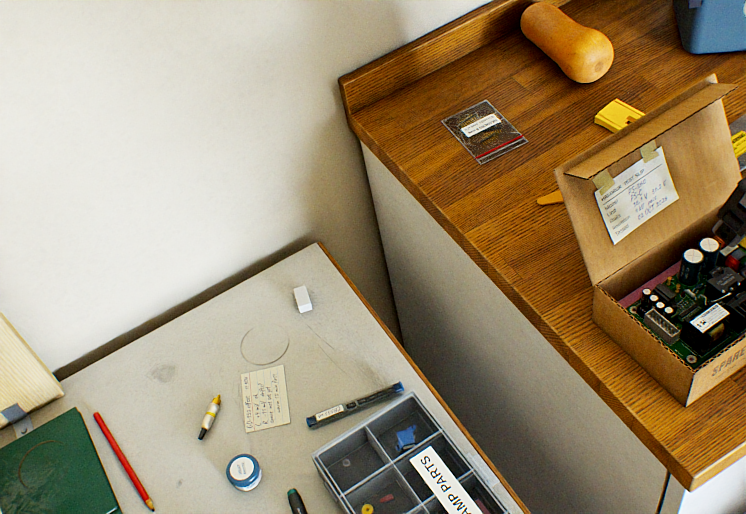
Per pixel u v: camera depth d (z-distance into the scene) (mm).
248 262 1089
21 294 937
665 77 947
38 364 953
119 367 1018
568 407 841
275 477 895
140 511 896
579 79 940
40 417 991
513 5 1014
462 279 937
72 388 1010
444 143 938
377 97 998
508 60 1009
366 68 971
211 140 935
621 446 770
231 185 991
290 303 1037
